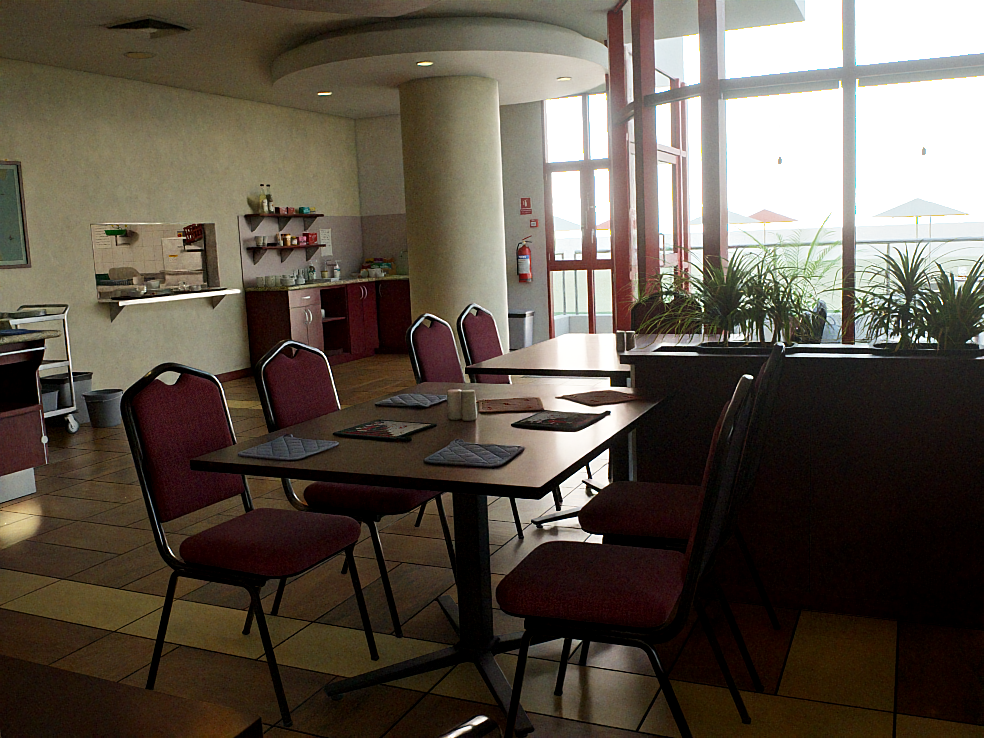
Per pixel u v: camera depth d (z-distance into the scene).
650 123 5.473
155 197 8.071
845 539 2.902
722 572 3.086
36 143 6.938
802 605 3.019
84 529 4.266
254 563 2.411
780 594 3.045
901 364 2.732
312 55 6.316
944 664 2.586
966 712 2.323
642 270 5.617
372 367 9.526
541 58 6.423
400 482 2.033
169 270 11.448
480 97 7.055
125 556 3.857
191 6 5.568
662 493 2.771
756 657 2.696
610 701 2.482
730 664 2.661
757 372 2.943
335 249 10.614
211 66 7.415
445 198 7.074
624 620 1.992
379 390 8.000
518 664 2.076
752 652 2.730
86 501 4.759
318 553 2.488
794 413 2.913
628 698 2.494
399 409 2.855
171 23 5.918
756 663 2.658
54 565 3.775
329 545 2.534
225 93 8.722
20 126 6.805
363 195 11.042
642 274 5.622
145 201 7.965
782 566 2.999
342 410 2.882
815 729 2.287
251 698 2.583
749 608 3.051
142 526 4.279
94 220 7.463
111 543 4.041
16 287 6.809
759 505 3.002
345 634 2.991
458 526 2.663
